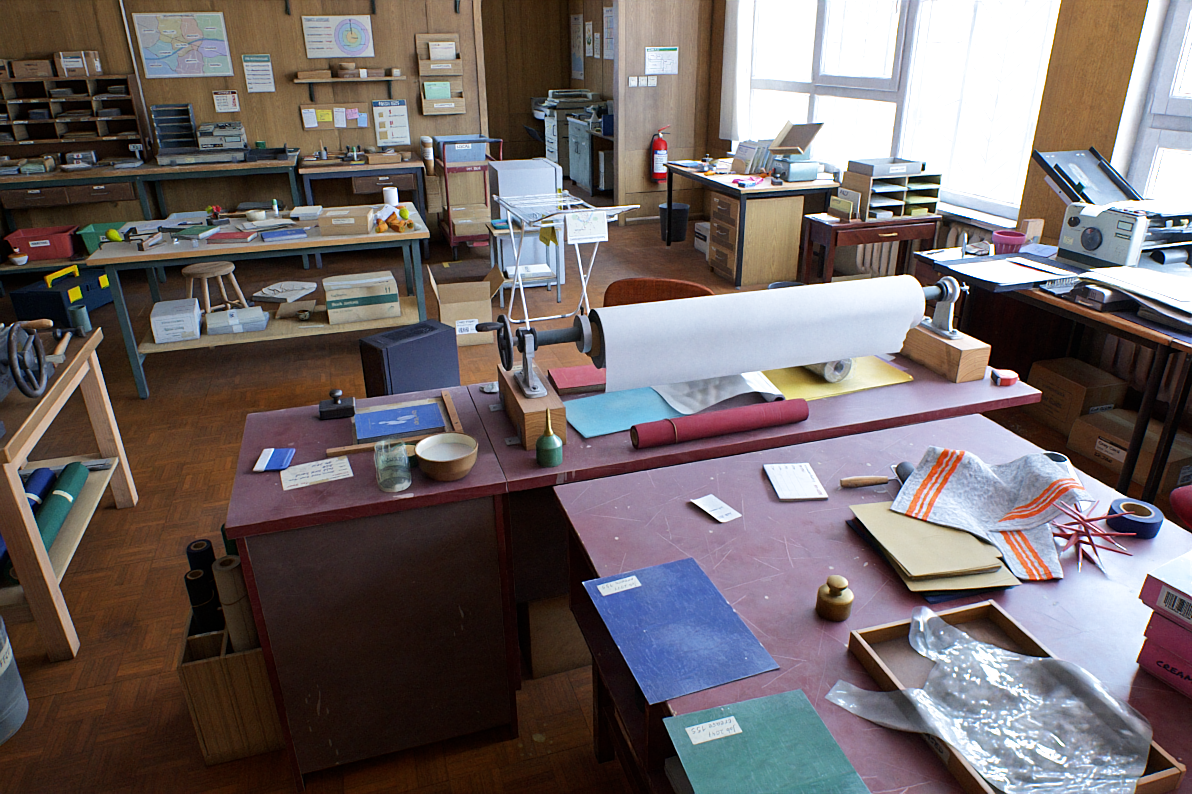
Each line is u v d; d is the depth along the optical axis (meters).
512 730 2.036
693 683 1.199
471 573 1.809
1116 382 3.470
